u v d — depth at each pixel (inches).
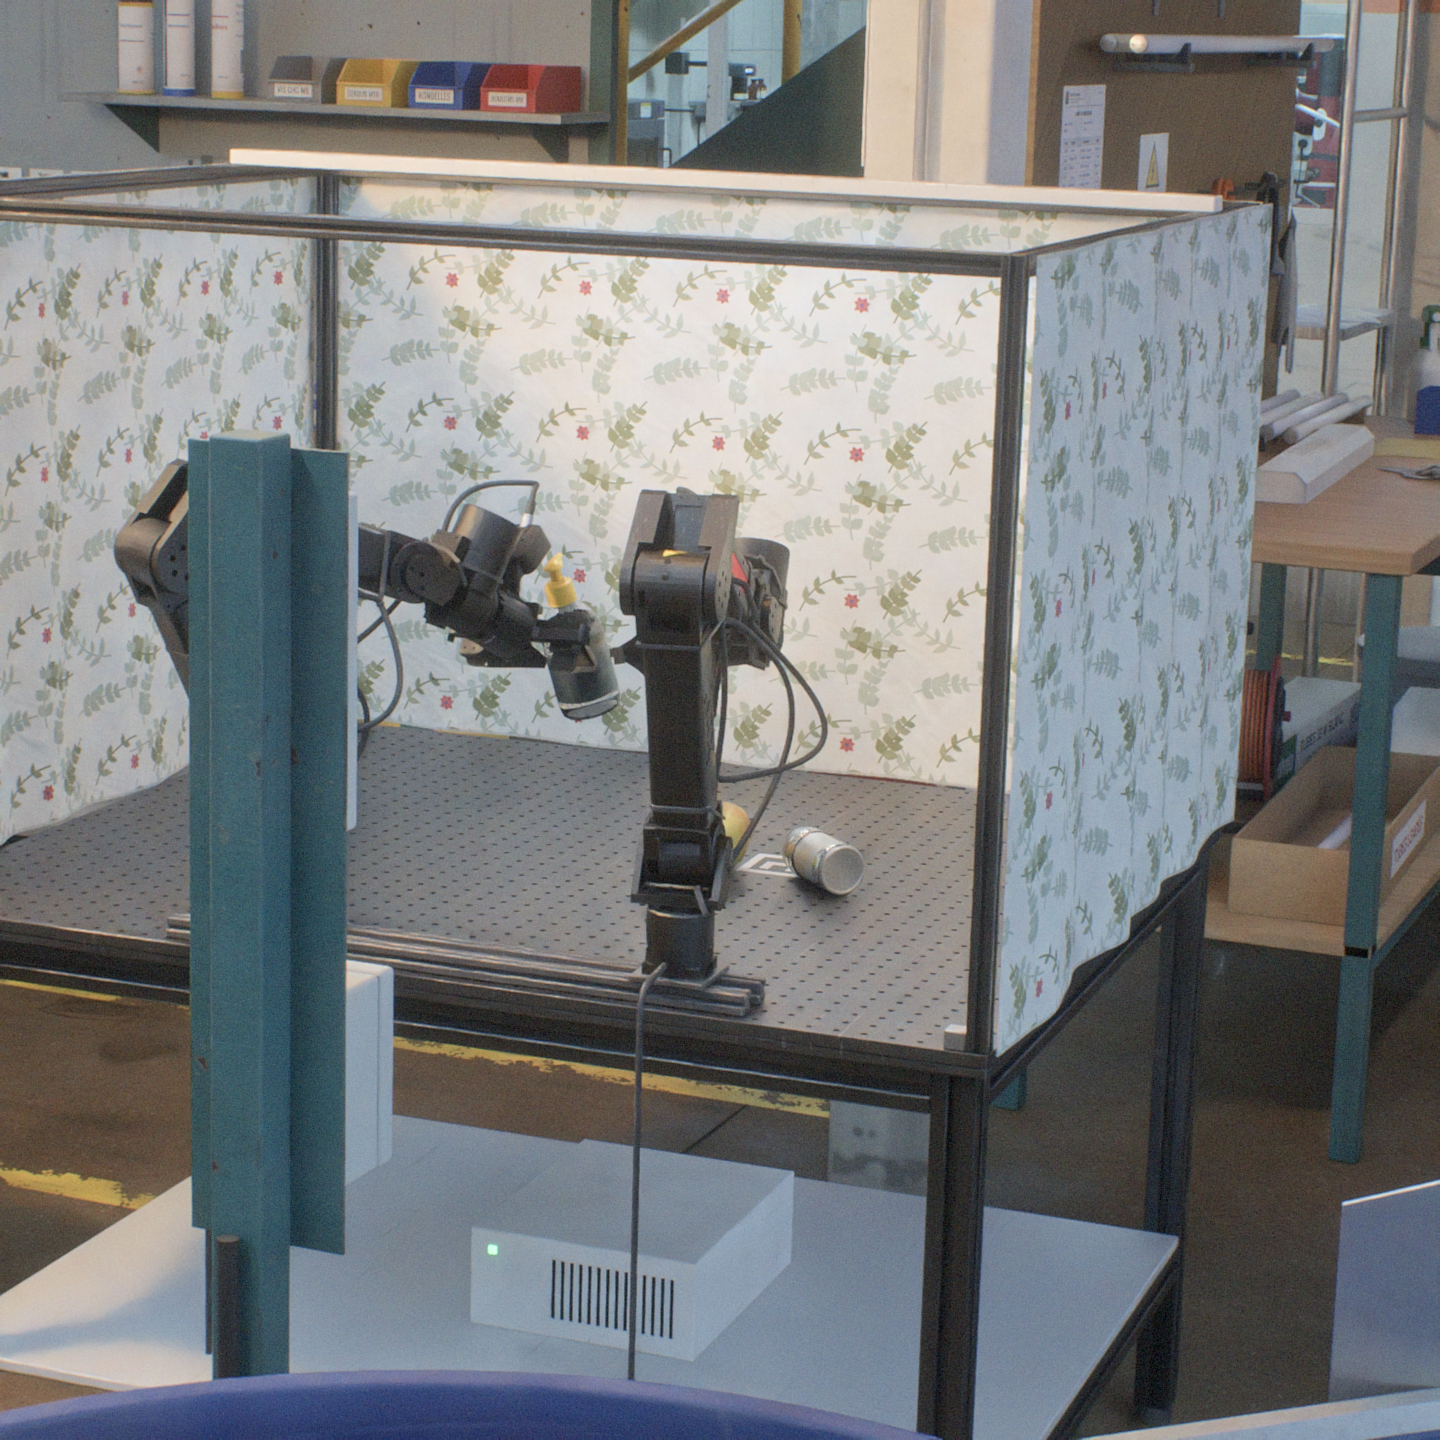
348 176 154.46
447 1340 134.58
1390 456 216.69
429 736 157.89
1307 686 236.26
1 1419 76.45
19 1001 208.25
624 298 151.96
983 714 110.00
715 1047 116.15
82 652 140.97
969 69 157.25
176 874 132.06
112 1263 141.63
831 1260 144.37
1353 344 346.08
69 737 140.45
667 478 153.17
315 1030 88.41
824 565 150.88
